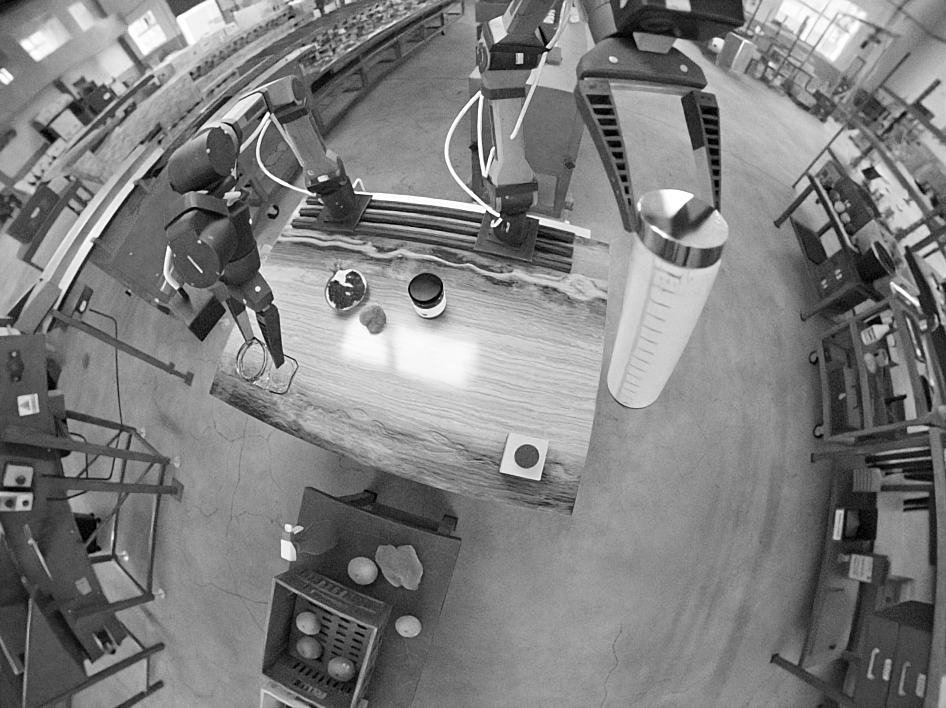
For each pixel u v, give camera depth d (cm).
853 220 104.7
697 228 16.4
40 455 47.2
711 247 15.4
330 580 72.1
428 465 57.3
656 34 11.0
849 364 120.6
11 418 37.0
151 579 91.7
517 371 62.9
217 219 22.6
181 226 18.7
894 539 70.8
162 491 111.0
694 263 16.6
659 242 17.3
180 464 128.6
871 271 85.5
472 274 70.4
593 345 64.3
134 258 86.8
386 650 64.9
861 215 96.9
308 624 61.2
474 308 67.6
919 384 52.0
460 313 67.3
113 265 75.8
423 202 78.7
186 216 18.7
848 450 89.8
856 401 99.8
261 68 131.1
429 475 56.7
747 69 350.3
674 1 7.3
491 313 67.1
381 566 72.7
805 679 49.6
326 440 58.9
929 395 47.9
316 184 61.2
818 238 159.7
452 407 60.9
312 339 66.3
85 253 66.7
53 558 43.2
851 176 125.5
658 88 15.5
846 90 401.6
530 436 58.7
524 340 65.0
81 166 133.3
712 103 14.4
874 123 417.2
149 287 99.6
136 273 89.9
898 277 73.4
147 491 100.0
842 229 105.6
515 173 54.3
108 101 630.0
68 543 51.9
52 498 45.6
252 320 68.5
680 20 8.4
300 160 55.1
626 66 14.5
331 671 54.2
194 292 26.5
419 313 64.9
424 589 73.1
